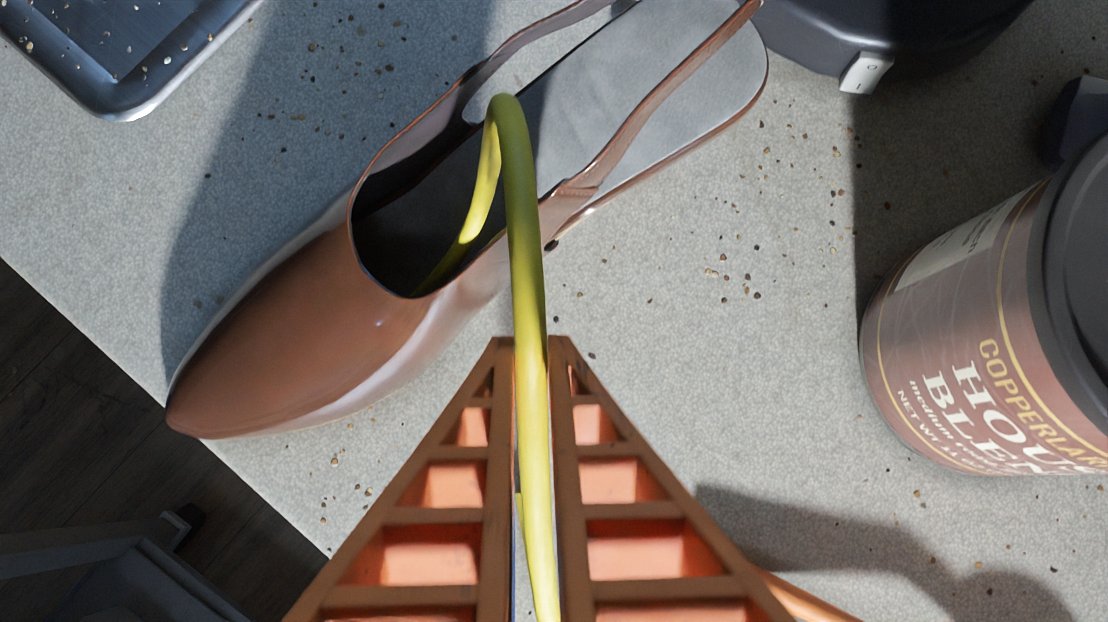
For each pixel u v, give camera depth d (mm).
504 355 163
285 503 354
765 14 368
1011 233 270
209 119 380
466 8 394
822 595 358
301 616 97
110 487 1231
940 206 389
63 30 381
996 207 304
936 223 387
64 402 1247
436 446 132
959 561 363
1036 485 370
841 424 371
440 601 100
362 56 388
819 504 365
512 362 160
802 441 369
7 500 1222
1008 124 397
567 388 150
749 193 386
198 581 1023
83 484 1230
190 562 1220
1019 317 257
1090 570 365
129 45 381
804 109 393
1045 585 363
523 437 171
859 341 375
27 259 366
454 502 132
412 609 100
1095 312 239
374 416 362
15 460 1231
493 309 372
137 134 377
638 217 381
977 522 366
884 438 370
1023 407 272
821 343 376
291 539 1231
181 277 368
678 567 119
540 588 214
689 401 369
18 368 1252
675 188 384
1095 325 238
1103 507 370
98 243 368
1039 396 261
